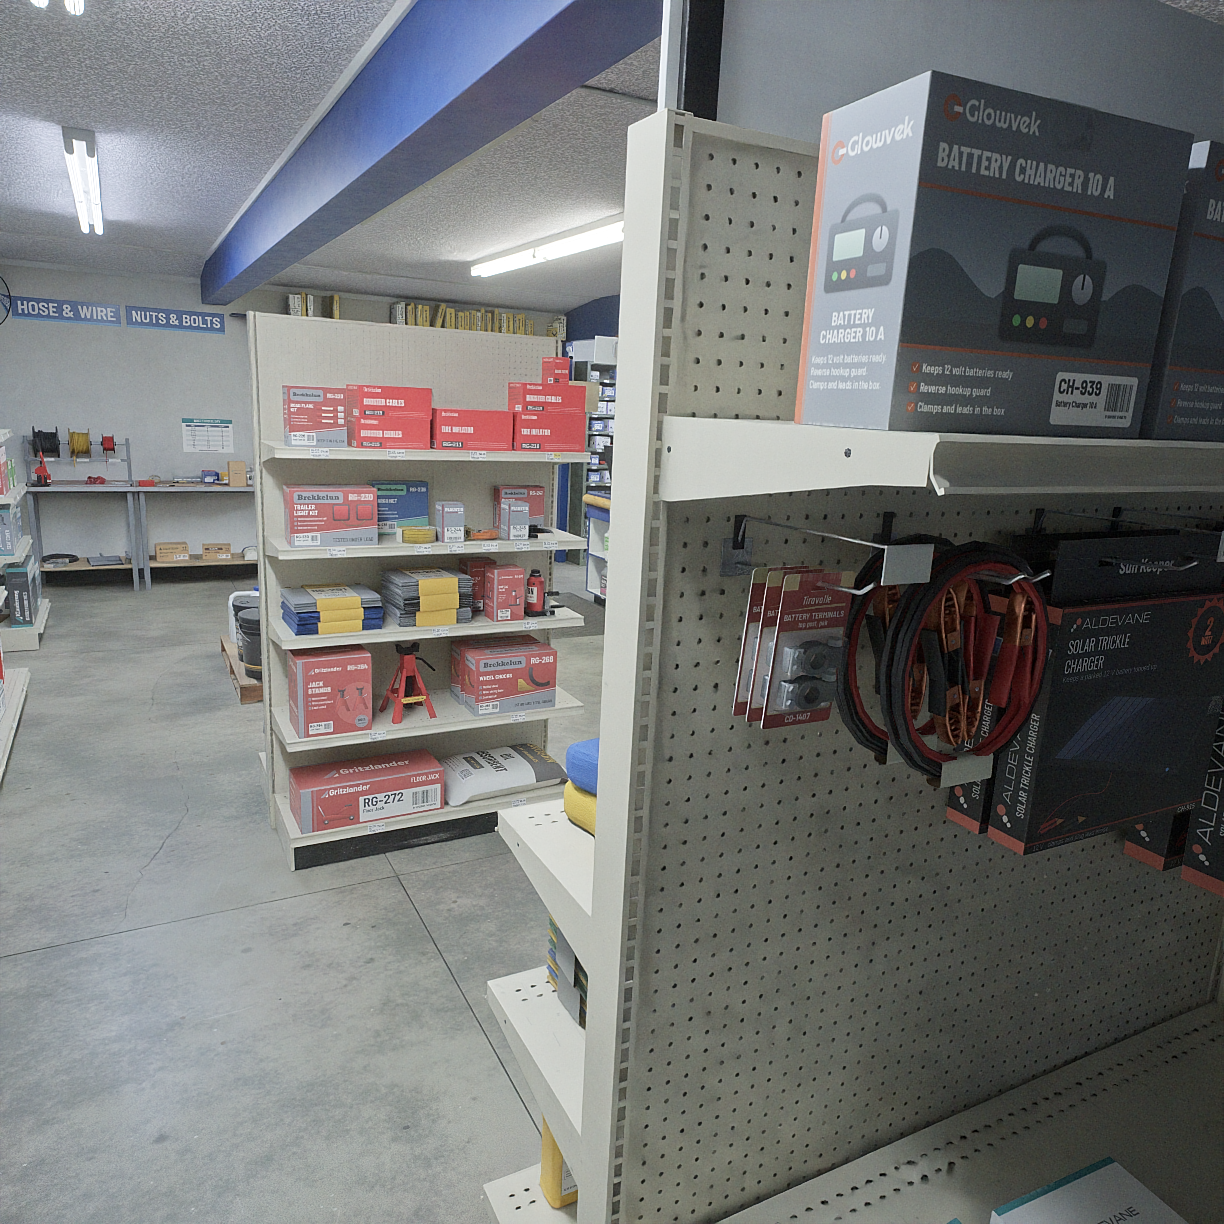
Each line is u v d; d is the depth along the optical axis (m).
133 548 7.818
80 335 7.743
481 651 3.733
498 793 3.834
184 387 8.187
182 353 8.121
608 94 2.942
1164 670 1.127
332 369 3.515
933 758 0.927
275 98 3.214
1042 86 1.021
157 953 2.954
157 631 6.674
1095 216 0.698
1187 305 0.769
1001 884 1.284
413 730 3.567
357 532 3.348
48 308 7.595
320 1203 2.085
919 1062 1.287
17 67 3.049
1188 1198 1.232
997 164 0.648
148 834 3.714
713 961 1.056
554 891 1.169
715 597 0.940
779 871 1.074
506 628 3.697
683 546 0.980
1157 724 1.147
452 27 2.055
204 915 3.177
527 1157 2.233
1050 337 0.707
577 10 1.577
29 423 7.716
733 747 0.998
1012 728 0.971
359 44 2.668
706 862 1.017
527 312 9.481
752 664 0.884
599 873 1.013
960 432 0.692
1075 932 1.399
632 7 1.554
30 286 7.513
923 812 1.171
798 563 0.982
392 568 3.799
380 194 3.143
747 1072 1.125
